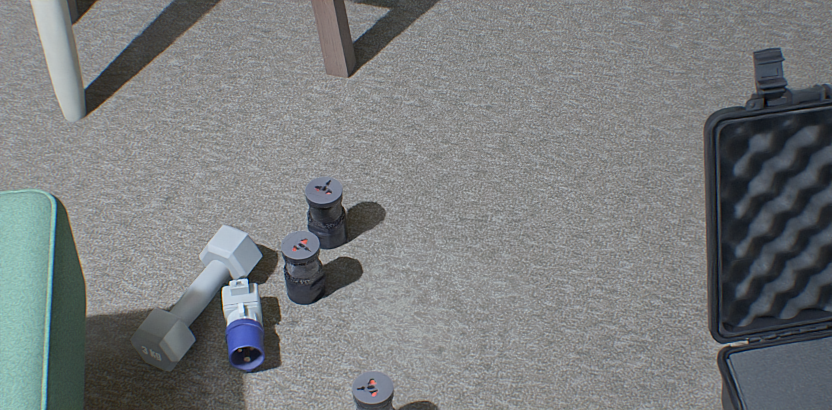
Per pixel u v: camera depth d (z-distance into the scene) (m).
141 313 2.349
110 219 2.469
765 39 2.672
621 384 2.239
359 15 2.744
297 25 2.733
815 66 2.627
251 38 2.717
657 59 2.650
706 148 2.032
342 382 2.259
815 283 2.163
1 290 1.909
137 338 2.253
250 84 2.646
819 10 2.714
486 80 2.632
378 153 2.536
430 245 2.413
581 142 2.536
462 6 2.749
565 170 2.499
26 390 1.823
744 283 2.138
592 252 2.393
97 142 2.575
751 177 2.081
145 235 2.445
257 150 2.550
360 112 2.595
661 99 2.590
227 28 2.735
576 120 2.567
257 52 2.694
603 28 2.702
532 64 2.652
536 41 2.687
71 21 2.752
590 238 2.410
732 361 2.146
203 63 2.682
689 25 2.700
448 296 2.350
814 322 2.166
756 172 2.082
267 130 2.577
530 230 2.424
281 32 2.724
